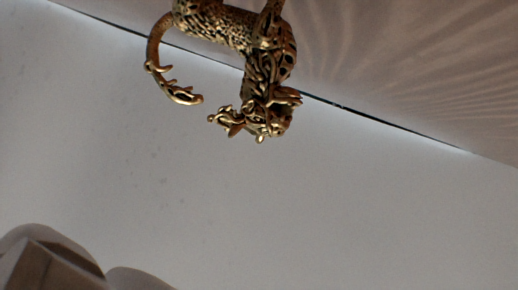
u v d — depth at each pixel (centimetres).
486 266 34.4
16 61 34.8
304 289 36.4
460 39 12.0
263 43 10.9
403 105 24.8
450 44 12.6
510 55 11.8
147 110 35.4
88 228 35.8
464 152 34.8
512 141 23.9
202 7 10.9
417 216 35.1
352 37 15.3
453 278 34.5
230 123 11.4
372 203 35.8
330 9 13.3
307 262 36.5
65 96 35.5
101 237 35.5
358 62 18.6
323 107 36.4
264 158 36.2
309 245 36.5
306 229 36.5
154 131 35.2
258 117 11.2
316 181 36.4
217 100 34.9
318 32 16.2
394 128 35.9
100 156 36.1
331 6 13.0
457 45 12.5
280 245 36.4
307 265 36.4
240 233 36.2
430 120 26.6
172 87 11.4
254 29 10.9
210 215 35.5
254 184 36.2
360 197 36.1
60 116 35.6
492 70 13.5
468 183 34.6
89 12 32.8
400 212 35.3
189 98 11.4
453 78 15.9
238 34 11.1
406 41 13.7
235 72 35.0
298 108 36.3
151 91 35.5
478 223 34.4
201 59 35.0
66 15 34.8
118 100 36.1
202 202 35.2
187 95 11.4
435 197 35.0
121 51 36.3
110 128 36.1
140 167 35.2
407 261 35.1
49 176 35.8
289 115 11.7
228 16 11.1
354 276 35.7
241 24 11.1
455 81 16.2
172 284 35.3
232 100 35.1
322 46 18.1
